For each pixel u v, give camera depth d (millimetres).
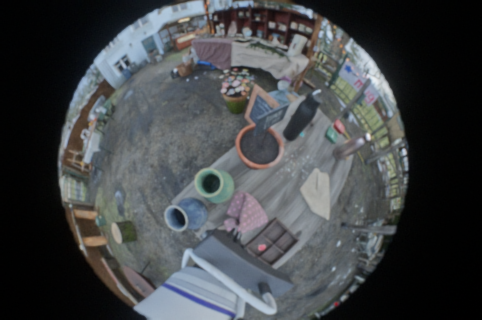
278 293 57
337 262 718
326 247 873
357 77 604
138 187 1225
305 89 1587
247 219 292
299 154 454
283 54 680
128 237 842
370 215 811
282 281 63
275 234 370
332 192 396
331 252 824
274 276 67
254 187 429
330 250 841
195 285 62
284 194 414
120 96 2281
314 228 362
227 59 1259
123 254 872
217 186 423
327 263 769
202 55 1488
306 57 714
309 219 376
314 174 423
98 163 1450
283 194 415
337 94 1540
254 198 396
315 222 369
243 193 415
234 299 57
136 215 1115
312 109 259
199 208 315
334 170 423
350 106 738
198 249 77
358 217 890
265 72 1735
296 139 474
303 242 349
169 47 3014
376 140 930
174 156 1310
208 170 267
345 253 736
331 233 925
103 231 926
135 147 1408
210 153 1293
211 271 60
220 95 1548
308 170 433
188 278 70
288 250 328
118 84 2674
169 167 1275
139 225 1075
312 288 626
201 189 265
